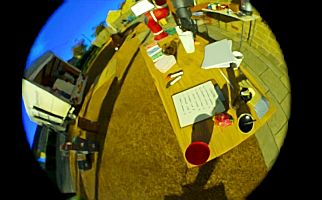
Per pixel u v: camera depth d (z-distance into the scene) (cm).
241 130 27.6
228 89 40.3
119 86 230.2
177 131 46.5
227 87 41.0
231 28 115.6
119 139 158.5
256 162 42.0
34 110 144.5
